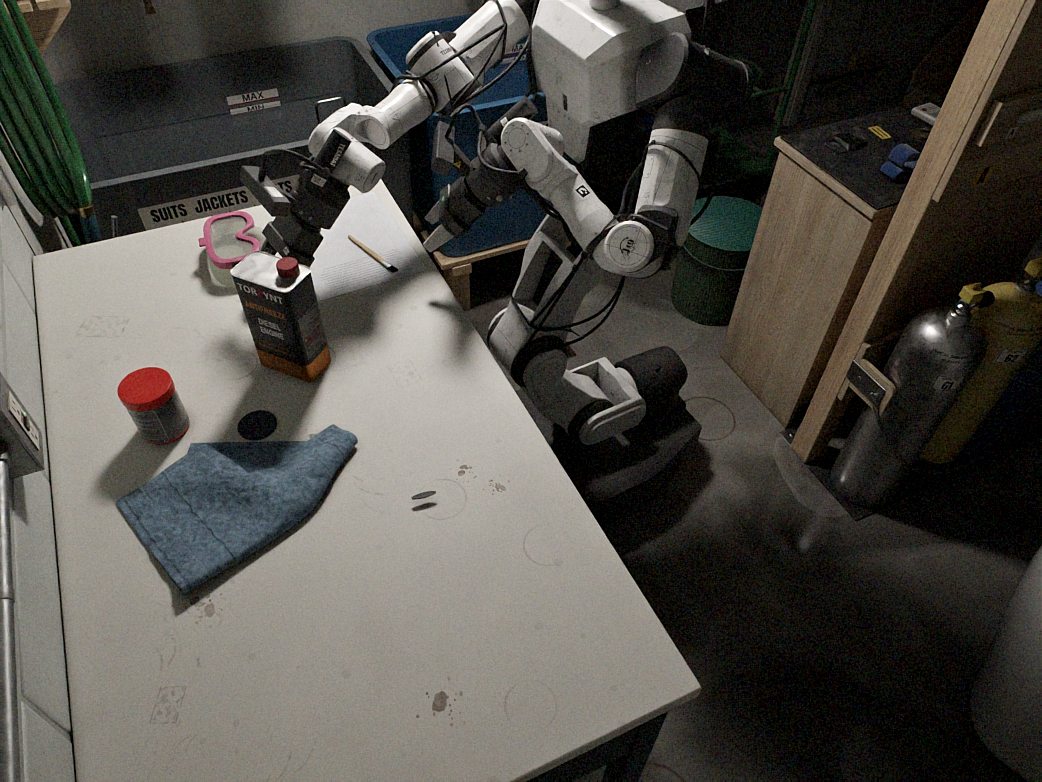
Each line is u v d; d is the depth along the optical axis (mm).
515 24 1411
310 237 1321
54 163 1503
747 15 3258
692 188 1195
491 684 939
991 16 1403
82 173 1712
